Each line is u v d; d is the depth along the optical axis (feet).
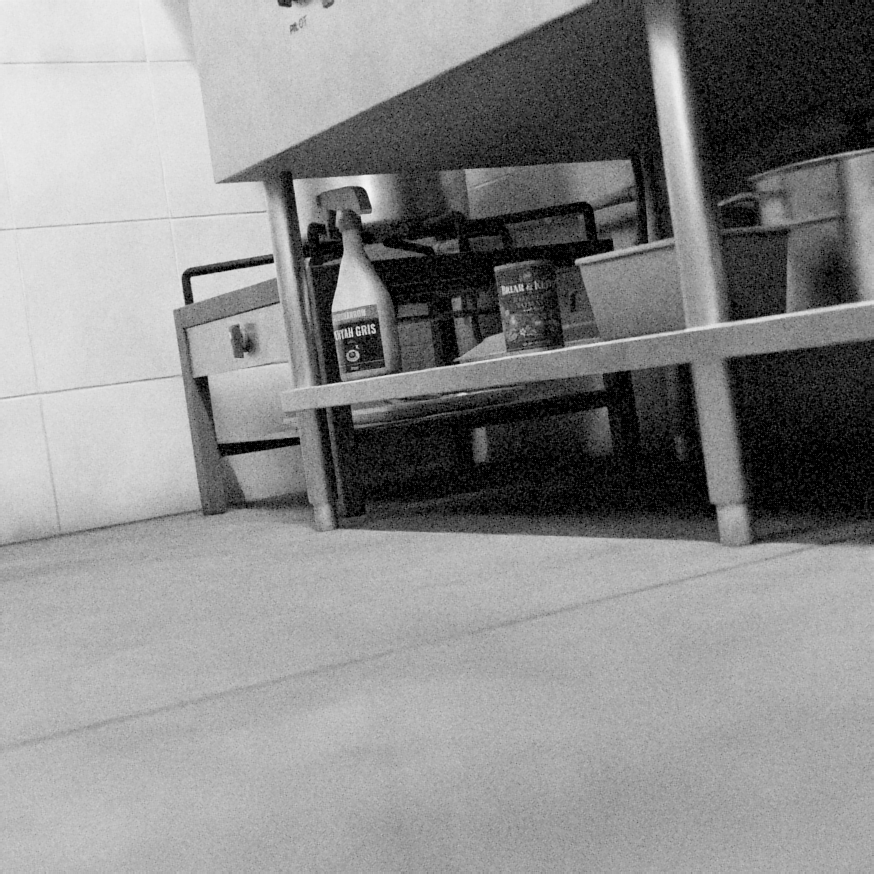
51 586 6.067
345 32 5.618
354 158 6.669
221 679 3.441
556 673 2.970
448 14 5.006
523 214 8.351
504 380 5.255
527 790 2.191
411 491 8.486
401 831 2.079
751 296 4.762
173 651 3.949
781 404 7.747
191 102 9.452
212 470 8.890
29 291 8.872
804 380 7.584
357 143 6.274
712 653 2.962
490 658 3.236
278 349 7.786
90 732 3.055
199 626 4.341
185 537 7.536
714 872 1.746
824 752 2.170
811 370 7.533
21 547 8.446
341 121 5.741
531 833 1.988
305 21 5.874
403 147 6.555
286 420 8.722
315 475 6.771
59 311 8.959
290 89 6.066
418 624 3.822
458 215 7.812
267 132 6.301
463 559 5.031
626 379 8.266
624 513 5.748
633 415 8.279
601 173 8.755
